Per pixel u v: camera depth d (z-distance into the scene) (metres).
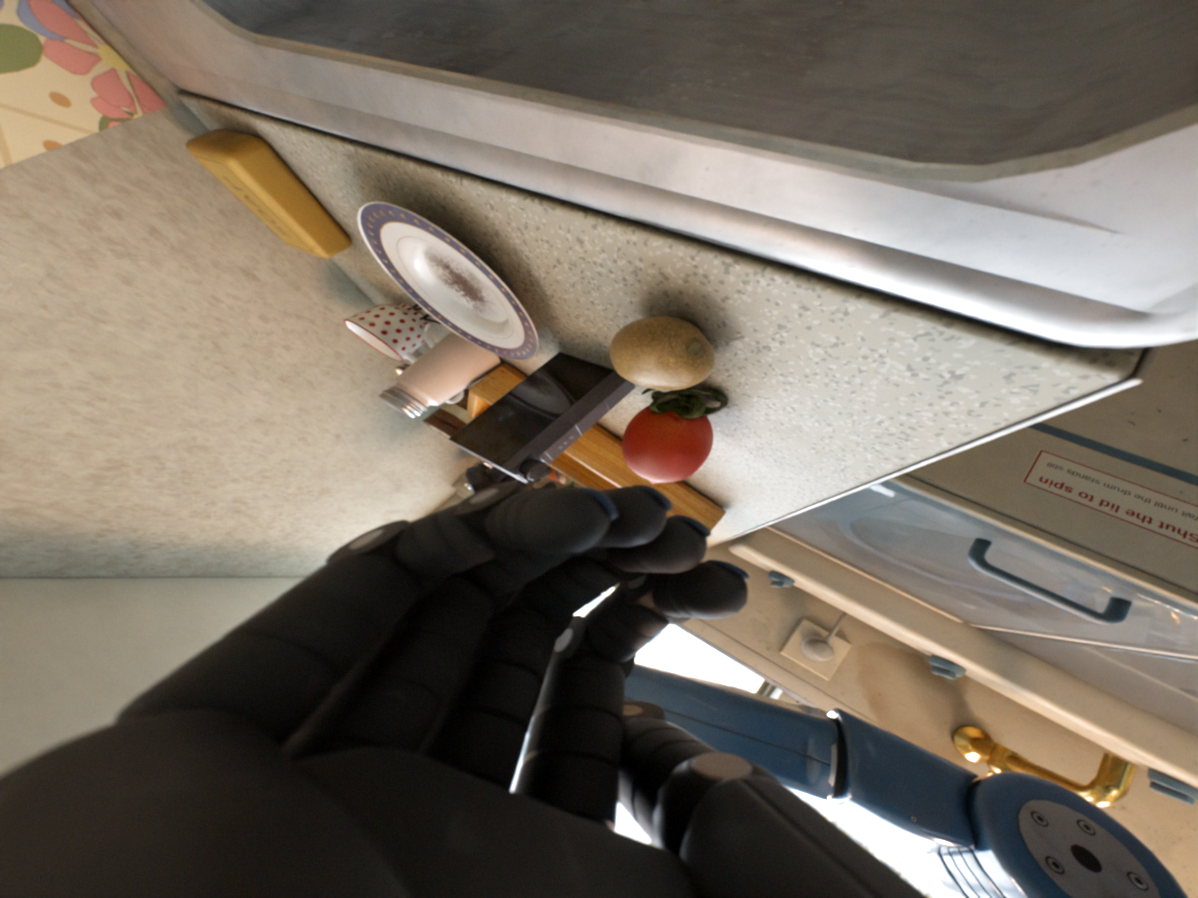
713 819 0.073
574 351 0.282
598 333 0.242
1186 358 0.383
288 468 0.515
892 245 0.113
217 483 0.456
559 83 0.130
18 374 0.285
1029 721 0.601
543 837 0.056
